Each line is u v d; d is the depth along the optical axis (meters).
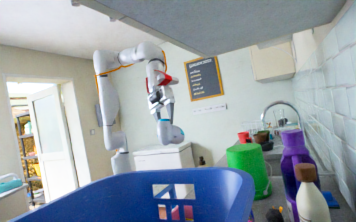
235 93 2.871
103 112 1.056
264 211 0.743
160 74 0.738
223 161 1.488
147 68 0.815
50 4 1.776
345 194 0.690
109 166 3.410
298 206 0.439
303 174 0.435
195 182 0.462
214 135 3.048
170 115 0.736
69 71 3.042
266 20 0.421
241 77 2.820
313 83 0.904
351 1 0.383
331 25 0.524
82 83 3.211
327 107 0.706
